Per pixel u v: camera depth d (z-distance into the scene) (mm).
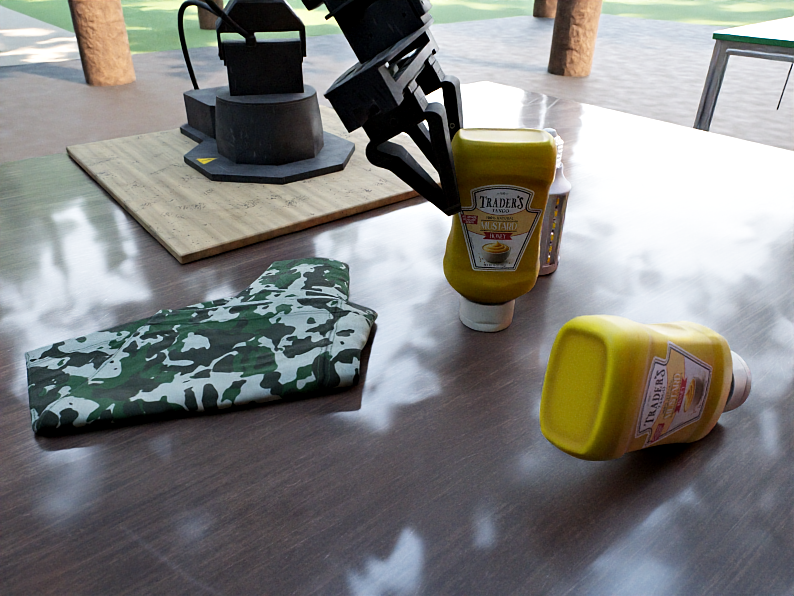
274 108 694
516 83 5040
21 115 3990
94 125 3796
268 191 674
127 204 638
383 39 362
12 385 396
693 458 345
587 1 5019
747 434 363
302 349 405
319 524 304
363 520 306
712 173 773
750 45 1801
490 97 1136
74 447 348
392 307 484
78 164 780
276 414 374
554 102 1106
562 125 968
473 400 387
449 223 629
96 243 580
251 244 581
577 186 728
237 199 652
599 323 287
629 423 286
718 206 677
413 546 294
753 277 534
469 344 441
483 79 5172
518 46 6811
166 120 3916
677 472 336
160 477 330
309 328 427
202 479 329
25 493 319
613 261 558
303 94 728
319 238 594
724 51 1858
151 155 781
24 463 337
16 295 495
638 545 295
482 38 7341
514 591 274
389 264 548
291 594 272
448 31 7874
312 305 451
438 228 618
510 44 6937
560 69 5333
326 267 511
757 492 325
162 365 406
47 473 331
